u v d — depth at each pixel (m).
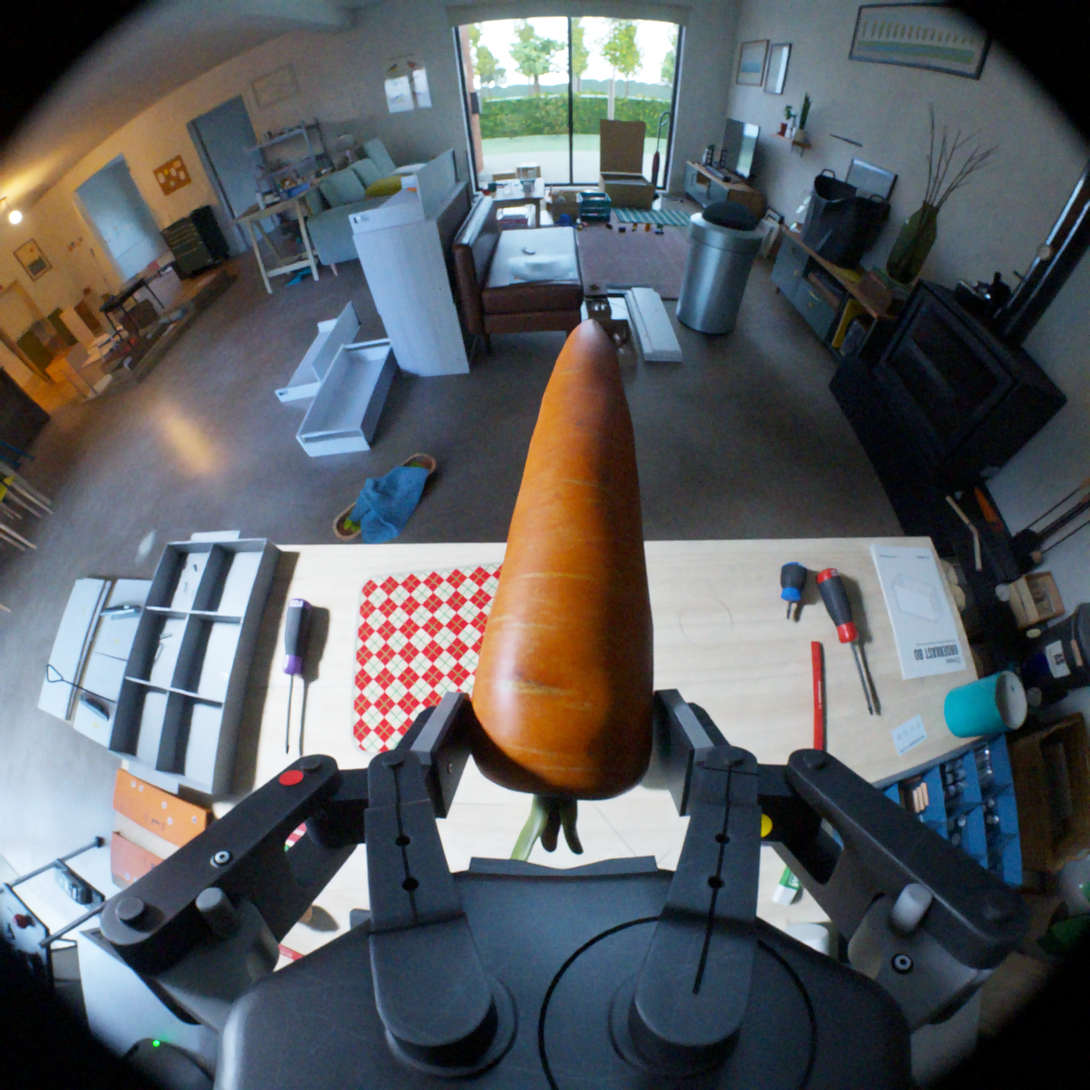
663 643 0.451
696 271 1.811
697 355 1.965
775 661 0.430
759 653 0.436
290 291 2.832
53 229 2.472
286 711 0.417
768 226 2.617
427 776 0.081
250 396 2.017
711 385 1.833
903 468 1.347
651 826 0.349
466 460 1.626
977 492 1.161
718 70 2.405
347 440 1.631
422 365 1.877
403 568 0.513
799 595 0.445
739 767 0.071
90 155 1.924
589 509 0.125
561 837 0.349
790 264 2.075
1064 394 0.741
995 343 0.844
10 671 1.090
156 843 0.307
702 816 0.053
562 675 0.100
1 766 0.802
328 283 2.794
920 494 1.255
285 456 1.715
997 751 0.307
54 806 0.792
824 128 1.631
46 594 1.359
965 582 1.116
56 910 0.532
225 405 2.005
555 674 0.101
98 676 1.120
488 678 0.107
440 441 1.690
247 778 0.370
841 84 1.270
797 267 2.007
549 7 1.956
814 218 1.689
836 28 1.001
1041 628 0.865
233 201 3.529
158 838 0.311
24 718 0.972
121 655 1.178
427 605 0.482
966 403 1.010
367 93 2.638
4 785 0.755
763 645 0.441
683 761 0.085
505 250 1.793
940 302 1.014
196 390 2.159
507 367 1.939
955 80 0.579
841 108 1.389
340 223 2.402
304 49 1.992
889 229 1.476
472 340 2.019
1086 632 0.585
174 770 0.361
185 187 2.979
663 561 0.504
